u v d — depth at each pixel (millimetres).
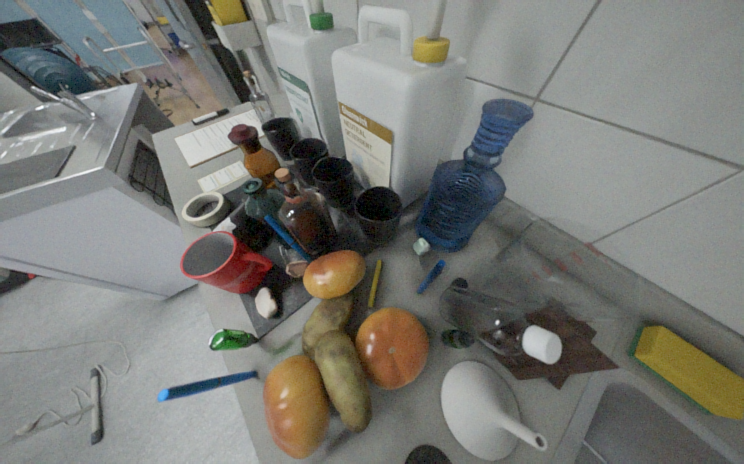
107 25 2666
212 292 336
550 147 273
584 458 386
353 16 396
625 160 226
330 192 357
